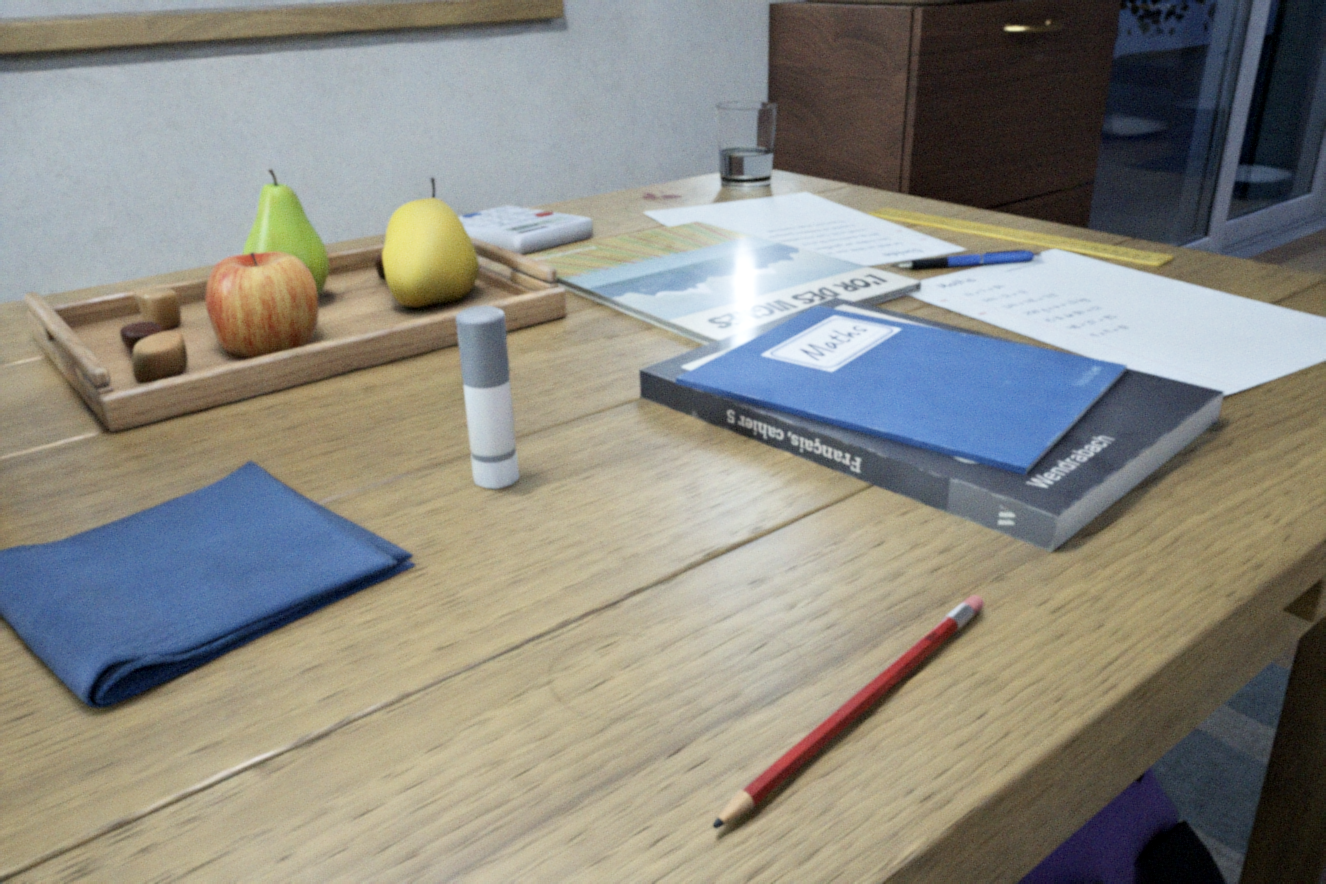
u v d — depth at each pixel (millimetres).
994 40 1878
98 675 407
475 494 569
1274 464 580
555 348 776
